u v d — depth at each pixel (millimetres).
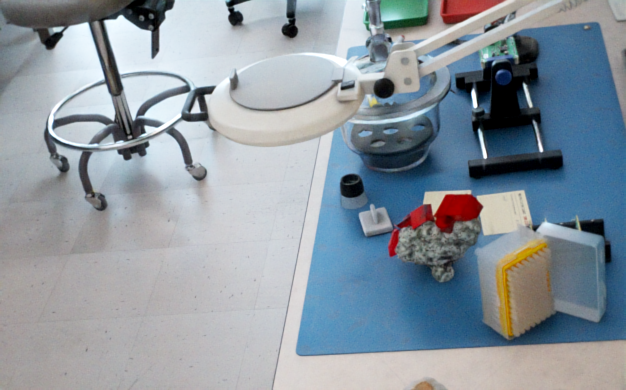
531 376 1394
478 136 1886
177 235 3254
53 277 3181
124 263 3180
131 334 2904
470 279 1571
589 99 1926
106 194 3516
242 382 2678
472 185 1766
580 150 1798
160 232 3283
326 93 1361
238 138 1349
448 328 1492
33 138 3918
